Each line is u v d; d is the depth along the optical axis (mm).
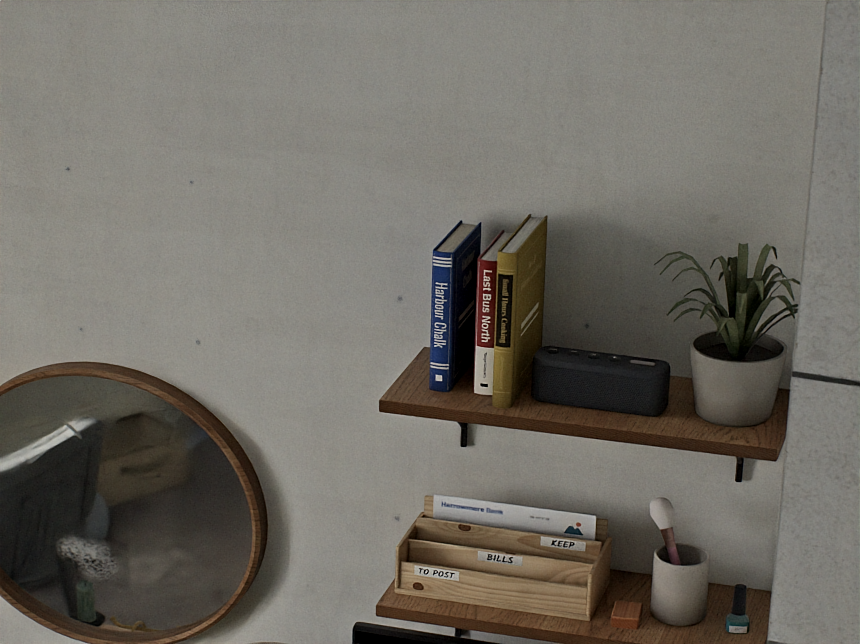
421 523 3198
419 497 3287
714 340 3001
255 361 3276
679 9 2921
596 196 3045
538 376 2994
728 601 3159
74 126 3213
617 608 3097
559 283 3106
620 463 3182
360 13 3038
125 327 3312
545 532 3173
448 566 3170
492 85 3026
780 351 2964
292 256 3198
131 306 3297
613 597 3164
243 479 3315
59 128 3221
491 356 3007
